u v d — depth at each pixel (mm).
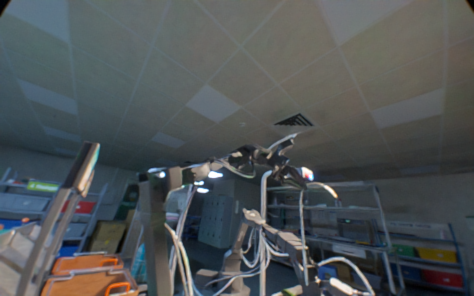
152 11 1256
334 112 2170
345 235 4970
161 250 259
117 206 6207
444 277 3328
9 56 1755
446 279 3301
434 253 3530
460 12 1069
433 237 3840
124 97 2261
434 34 1236
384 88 1749
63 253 2842
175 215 2470
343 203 5329
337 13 1167
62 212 2946
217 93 2002
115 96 2255
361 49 1390
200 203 12103
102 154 4942
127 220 3881
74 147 4533
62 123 3198
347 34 1287
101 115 2778
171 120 2715
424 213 4053
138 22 1338
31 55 1735
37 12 1312
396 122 2265
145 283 2130
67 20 1368
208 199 6933
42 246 451
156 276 248
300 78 1702
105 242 3203
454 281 3213
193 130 2978
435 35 1241
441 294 3252
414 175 4250
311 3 1129
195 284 846
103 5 1248
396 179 4602
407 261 4020
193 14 1247
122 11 1275
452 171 3764
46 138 4053
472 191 3617
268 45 1411
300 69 1600
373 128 2448
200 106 2277
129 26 1374
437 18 1137
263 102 2090
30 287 719
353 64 1519
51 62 1807
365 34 1282
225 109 2289
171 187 260
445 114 2042
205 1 1167
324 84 1753
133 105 2417
